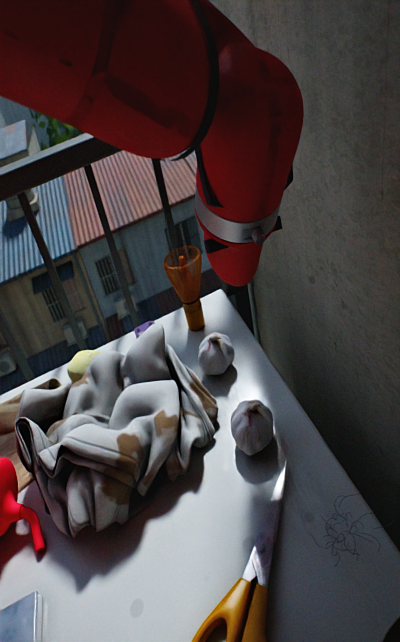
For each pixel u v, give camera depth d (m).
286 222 0.553
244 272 0.357
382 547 0.333
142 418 0.439
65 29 0.170
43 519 0.439
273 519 0.365
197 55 0.209
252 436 0.410
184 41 0.202
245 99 0.251
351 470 0.587
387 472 0.483
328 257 0.469
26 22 0.161
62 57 0.175
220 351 0.508
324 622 0.306
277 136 0.264
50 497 0.408
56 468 0.396
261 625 0.304
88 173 0.603
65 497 0.402
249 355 0.544
